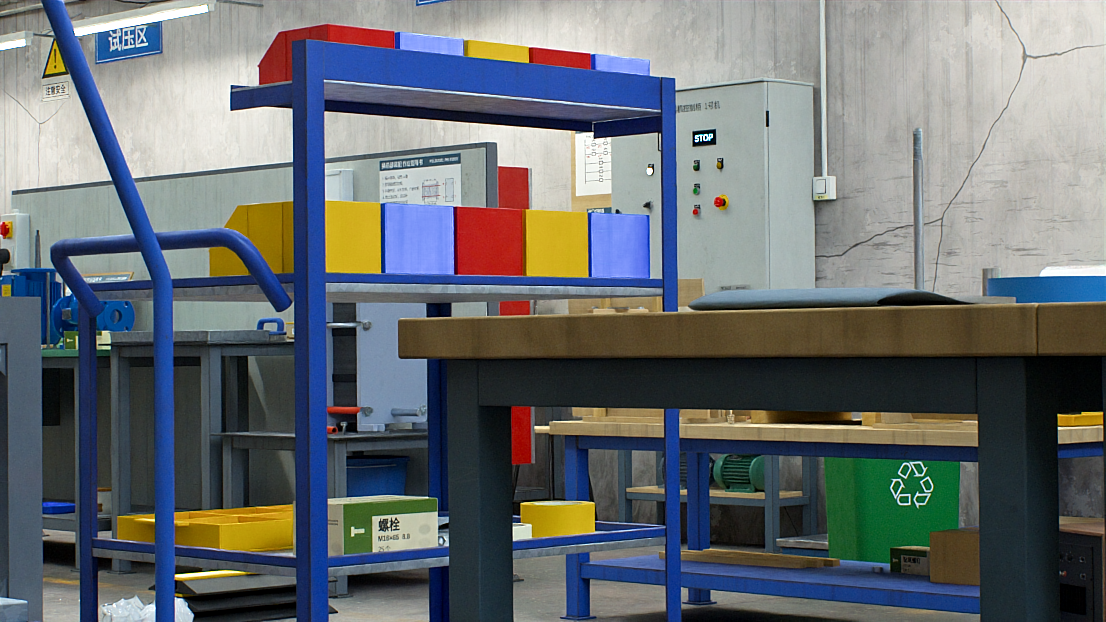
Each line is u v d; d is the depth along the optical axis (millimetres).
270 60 3160
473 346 1941
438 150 7892
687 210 8970
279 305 3048
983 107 8351
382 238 3164
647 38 9539
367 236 3139
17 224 9683
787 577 6181
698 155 8930
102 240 3216
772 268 8710
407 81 3155
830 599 5997
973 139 8381
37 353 5380
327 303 7684
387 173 8072
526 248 3343
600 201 9703
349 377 7627
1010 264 8265
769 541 8695
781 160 8758
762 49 9097
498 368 1963
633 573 6499
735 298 1809
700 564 6571
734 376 1774
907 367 1658
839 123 8821
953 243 8442
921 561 6210
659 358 1831
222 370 8653
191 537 3304
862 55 8744
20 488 5342
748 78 9148
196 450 8871
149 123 12081
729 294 1831
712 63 9284
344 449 7318
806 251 8848
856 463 7114
